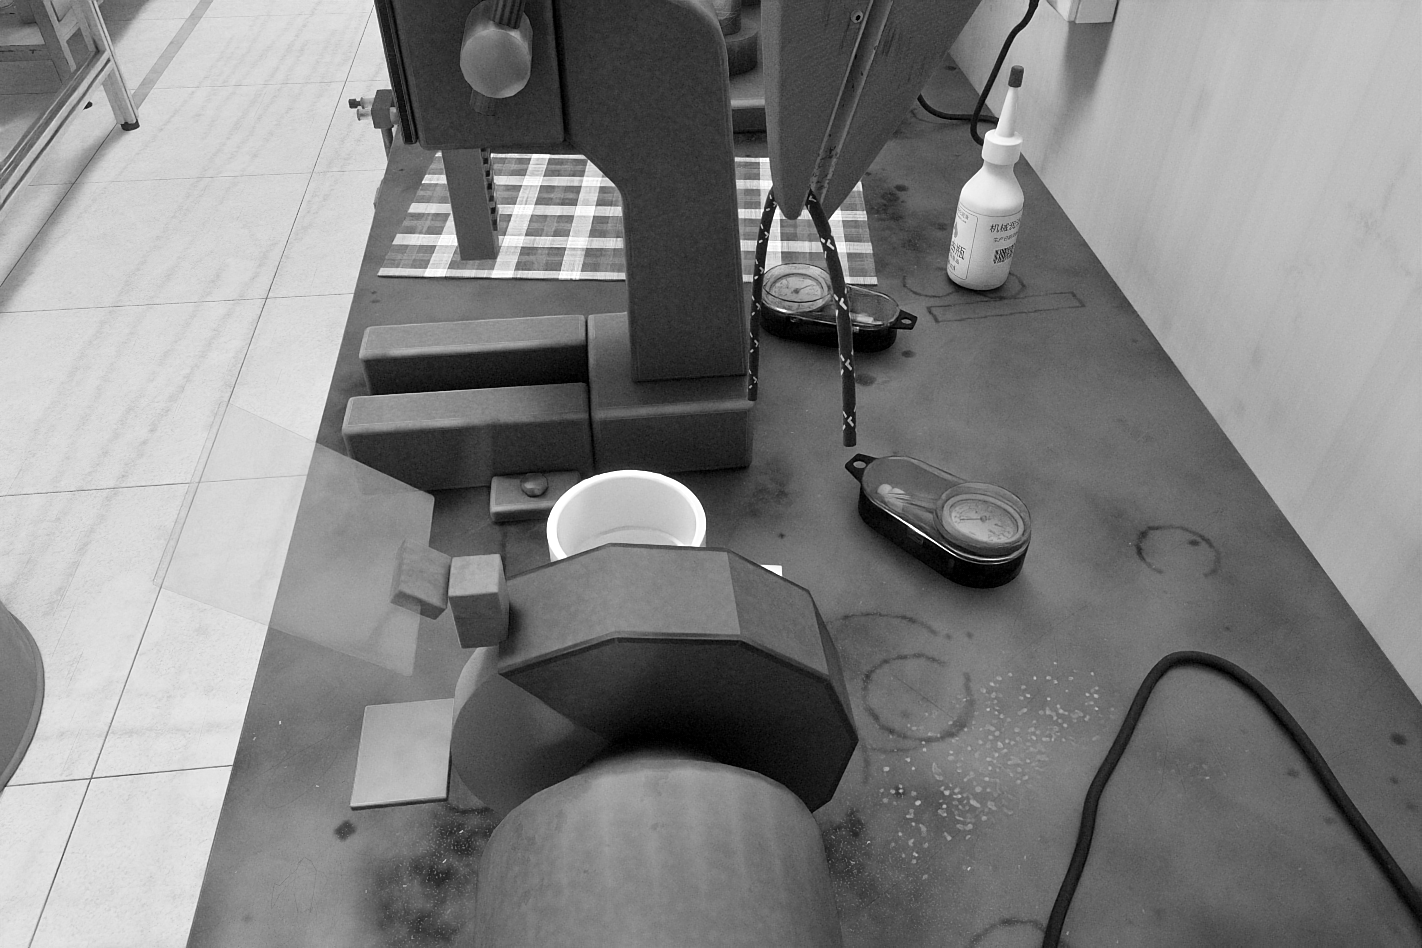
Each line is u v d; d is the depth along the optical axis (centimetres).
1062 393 80.7
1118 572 67.1
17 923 130.4
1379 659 62.1
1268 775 56.4
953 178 106.6
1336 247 64.6
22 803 142.4
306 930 49.9
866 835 53.7
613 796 33.5
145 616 166.5
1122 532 69.7
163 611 167.3
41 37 297.7
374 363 74.3
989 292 91.1
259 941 49.5
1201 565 67.6
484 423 68.7
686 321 68.4
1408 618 60.8
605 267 93.3
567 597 37.4
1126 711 59.3
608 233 97.7
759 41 123.7
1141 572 67.1
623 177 61.2
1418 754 57.4
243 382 211.2
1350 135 62.7
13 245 249.7
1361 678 61.1
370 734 43.1
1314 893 51.6
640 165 60.9
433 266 93.2
